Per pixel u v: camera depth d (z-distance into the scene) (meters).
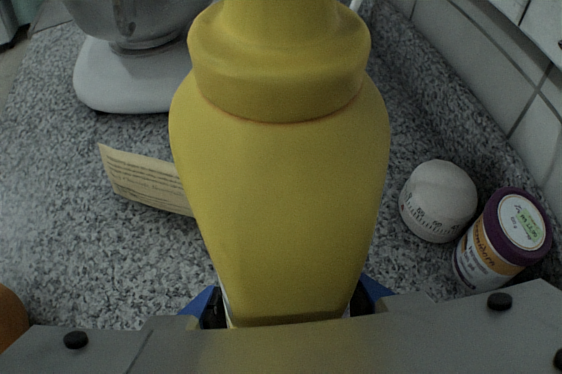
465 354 0.055
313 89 0.069
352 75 0.072
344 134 0.080
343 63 0.069
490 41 0.295
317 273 0.085
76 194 0.323
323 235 0.082
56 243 0.293
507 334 0.057
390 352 0.060
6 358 0.058
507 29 0.268
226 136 0.079
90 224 0.307
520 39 0.257
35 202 0.314
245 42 0.069
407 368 0.054
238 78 0.068
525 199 0.254
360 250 0.087
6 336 0.198
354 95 0.080
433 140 0.389
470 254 0.272
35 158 0.344
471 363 0.052
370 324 0.071
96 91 0.359
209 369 0.060
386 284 0.295
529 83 0.263
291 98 0.070
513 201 0.252
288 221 0.080
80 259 0.287
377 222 0.327
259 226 0.080
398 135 0.389
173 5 0.314
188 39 0.075
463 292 0.292
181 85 0.094
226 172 0.080
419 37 0.385
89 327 0.256
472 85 0.340
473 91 0.341
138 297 0.275
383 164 0.089
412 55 0.397
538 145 0.270
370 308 0.101
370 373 0.055
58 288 0.270
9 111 0.384
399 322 0.070
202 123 0.081
